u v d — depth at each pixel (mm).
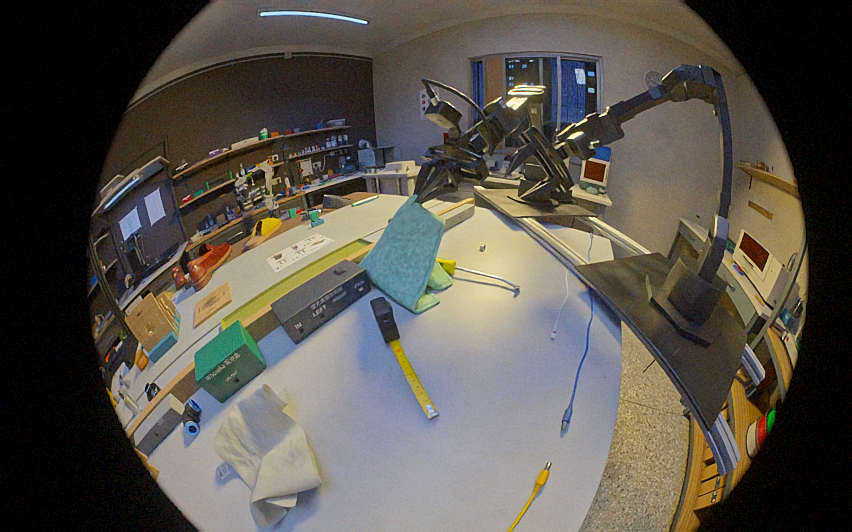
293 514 71
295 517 69
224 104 862
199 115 668
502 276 408
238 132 1181
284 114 1533
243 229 1275
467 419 190
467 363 252
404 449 162
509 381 227
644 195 1331
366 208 844
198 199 1065
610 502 328
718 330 160
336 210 864
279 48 937
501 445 163
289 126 1661
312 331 286
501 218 686
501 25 1111
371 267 363
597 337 266
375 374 237
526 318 312
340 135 2278
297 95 1529
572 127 339
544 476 122
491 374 237
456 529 90
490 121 332
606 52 805
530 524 85
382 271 354
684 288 212
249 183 1547
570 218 1905
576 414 177
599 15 538
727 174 99
